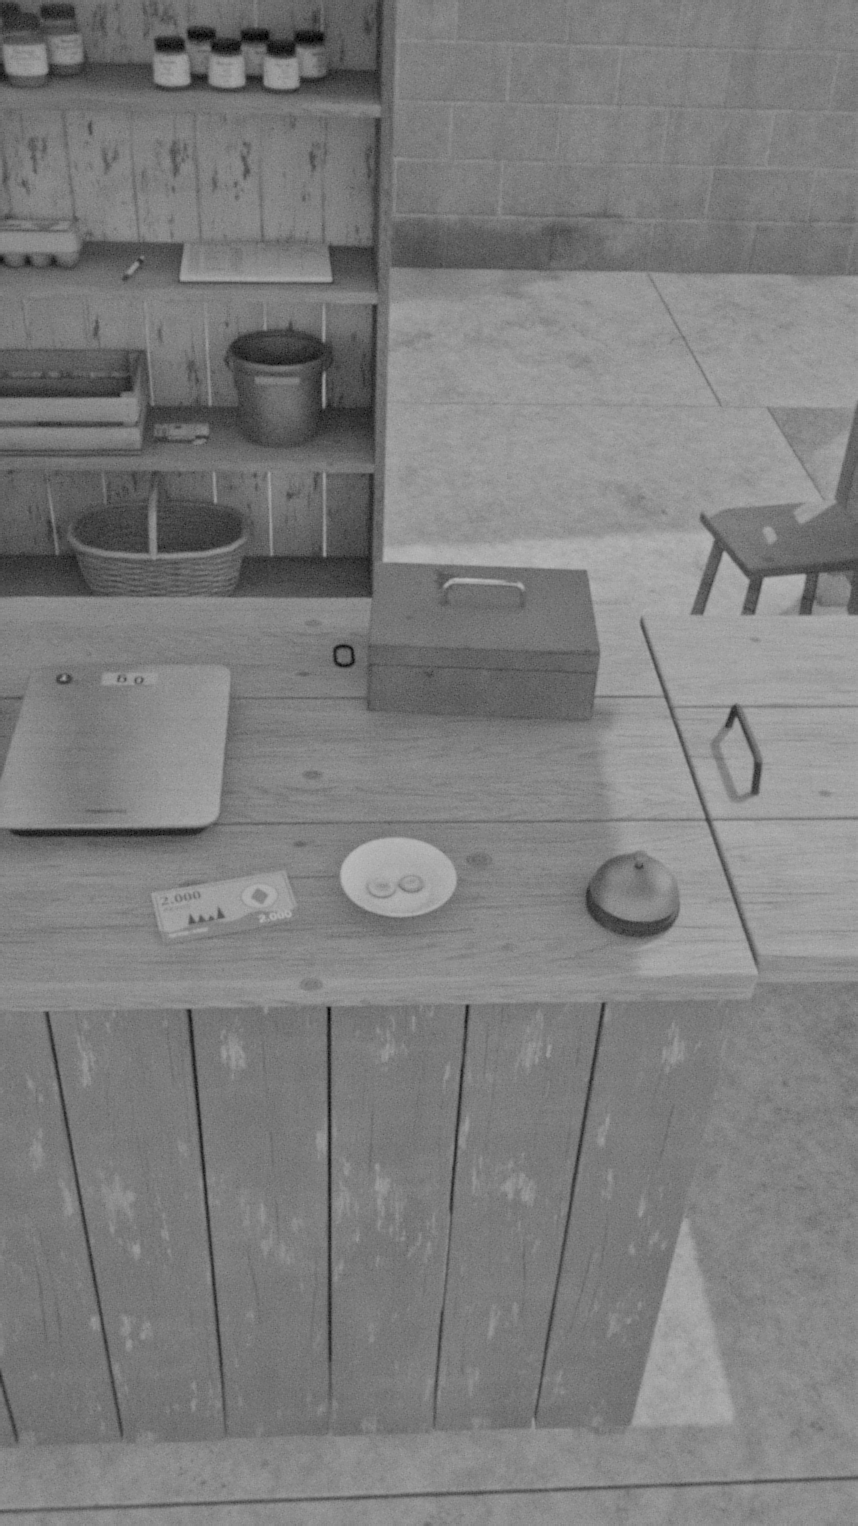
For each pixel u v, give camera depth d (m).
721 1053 1.370
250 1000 1.255
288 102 2.547
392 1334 1.639
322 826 1.412
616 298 5.324
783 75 5.170
